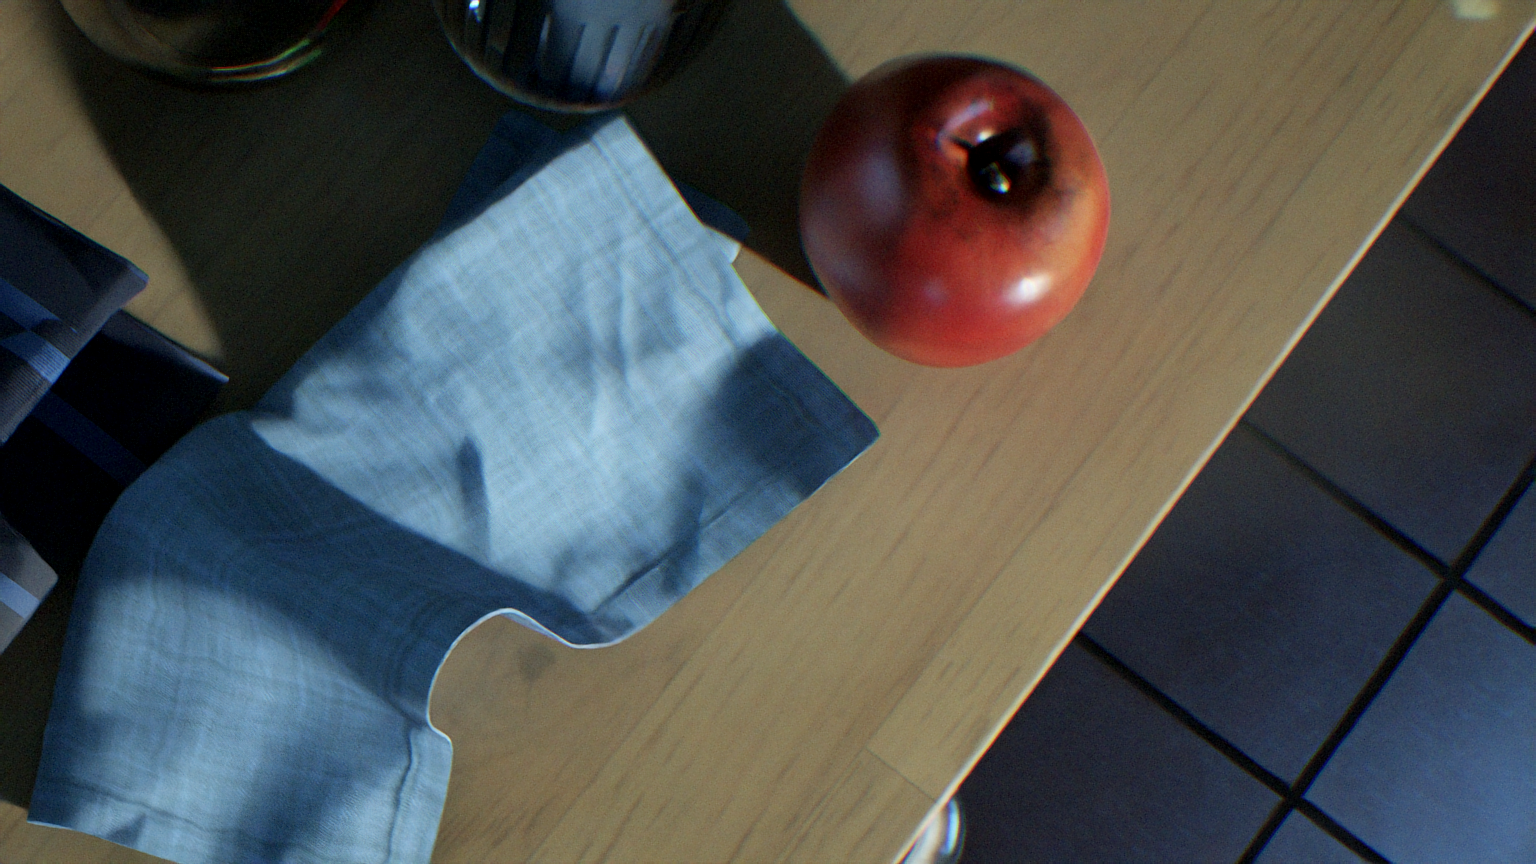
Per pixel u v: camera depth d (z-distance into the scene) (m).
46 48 0.716
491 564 0.682
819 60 0.716
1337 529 1.637
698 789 0.675
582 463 0.686
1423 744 1.609
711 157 0.710
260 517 0.665
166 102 0.713
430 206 0.707
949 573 0.687
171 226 0.706
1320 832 1.598
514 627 0.684
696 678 0.681
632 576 0.684
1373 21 0.720
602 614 0.680
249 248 0.704
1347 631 1.624
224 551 0.651
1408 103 0.715
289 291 0.702
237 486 0.667
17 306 0.662
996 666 0.682
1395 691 1.616
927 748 0.678
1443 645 1.622
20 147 0.710
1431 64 0.717
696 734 0.678
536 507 0.684
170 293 0.702
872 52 0.717
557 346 0.686
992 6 0.720
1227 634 1.623
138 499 0.666
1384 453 1.647
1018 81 0.658
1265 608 1.626
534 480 0.683
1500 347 1.662
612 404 0.689
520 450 0.682
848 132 0.659
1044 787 1.603
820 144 0.669
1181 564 1.632
